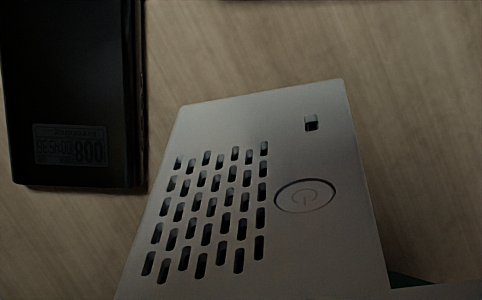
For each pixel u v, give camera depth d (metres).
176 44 0.207
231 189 0.124
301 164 0.126
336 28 0.206
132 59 0.198
